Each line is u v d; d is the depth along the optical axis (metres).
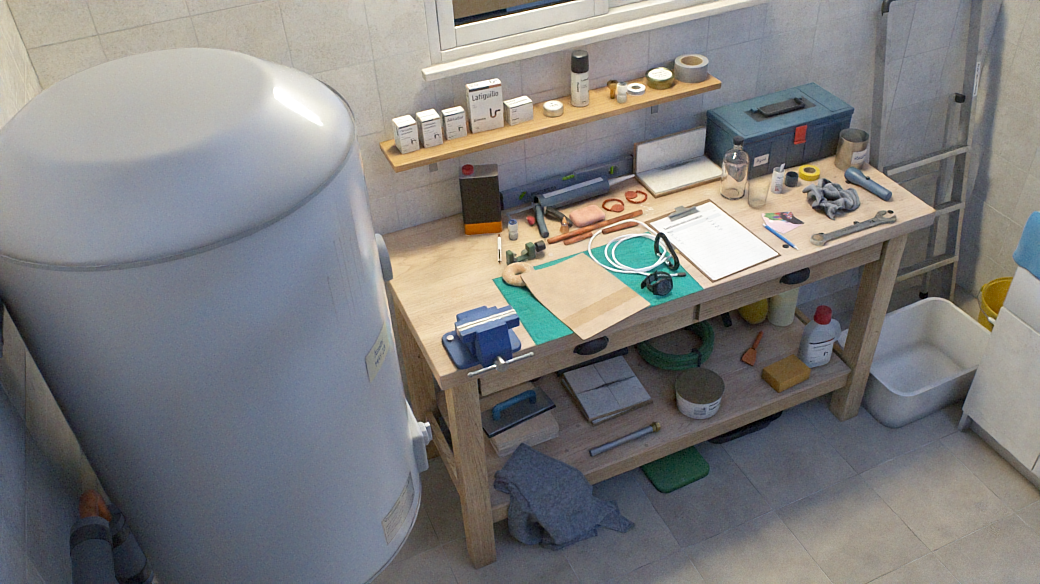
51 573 0.980
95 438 1.073
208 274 0.911
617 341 2.388
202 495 1.102
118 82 1.037
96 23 1.949
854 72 2.968
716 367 2.991
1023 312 2.622
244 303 0.952
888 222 2.497
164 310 0.918
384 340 1.201
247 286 0.943
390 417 1.259
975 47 3.025
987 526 2.748
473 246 2.508
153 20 1.994
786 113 2.698
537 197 2.591
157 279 0.894
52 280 0.893
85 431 1.077
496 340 2.064
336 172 0.991
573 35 2.443
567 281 2.359
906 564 2.662
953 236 3.369
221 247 0.904
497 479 2.641
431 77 2.314
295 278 0.982
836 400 3.088
